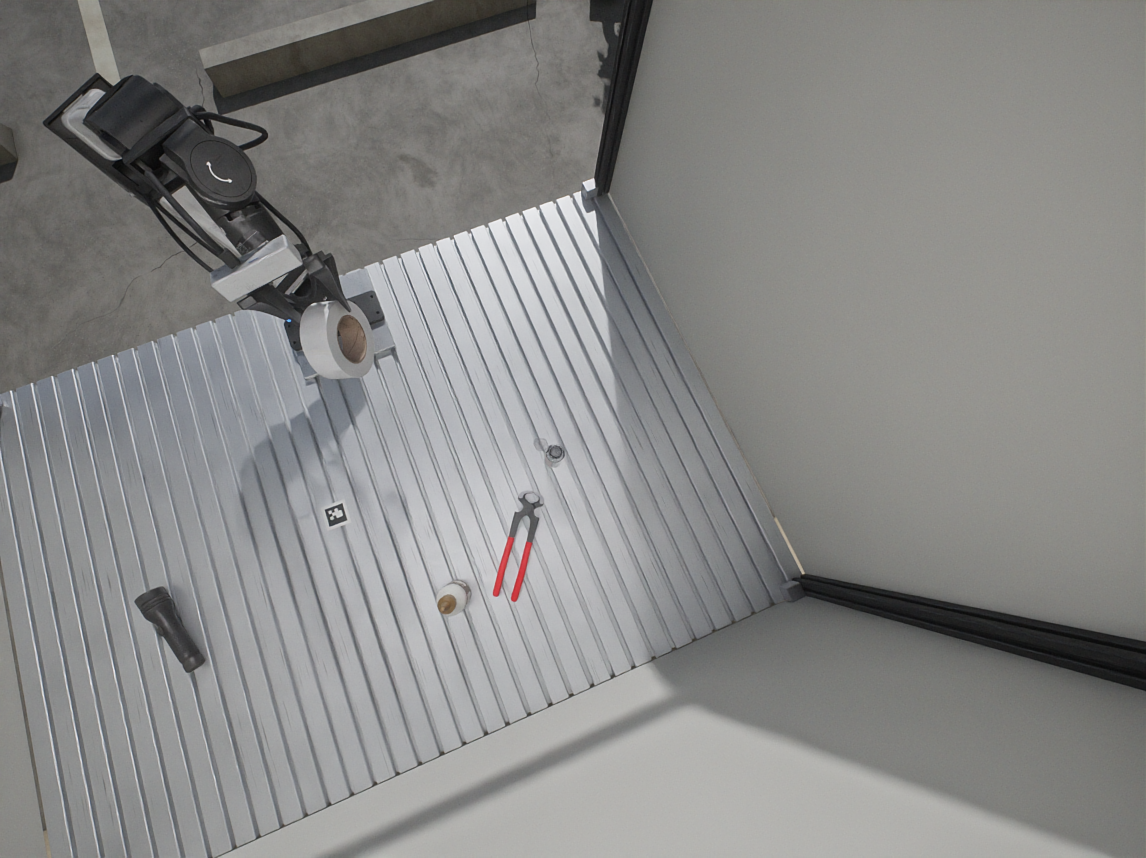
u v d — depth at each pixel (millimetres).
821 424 614
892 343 465
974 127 334
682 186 704
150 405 866
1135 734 317
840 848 322
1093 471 346
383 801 668
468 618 796
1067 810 287
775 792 394
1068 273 315
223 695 764
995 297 363
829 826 342
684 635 782
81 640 772
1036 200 317
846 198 452
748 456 833
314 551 805
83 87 520
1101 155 280
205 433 847
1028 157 312
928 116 358
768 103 496
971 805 314
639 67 691
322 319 580
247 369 877
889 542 578
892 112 382
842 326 517
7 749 711
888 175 405
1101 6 258
